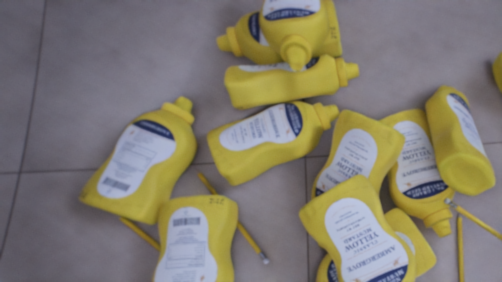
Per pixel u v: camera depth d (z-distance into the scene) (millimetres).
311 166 523
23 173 519
